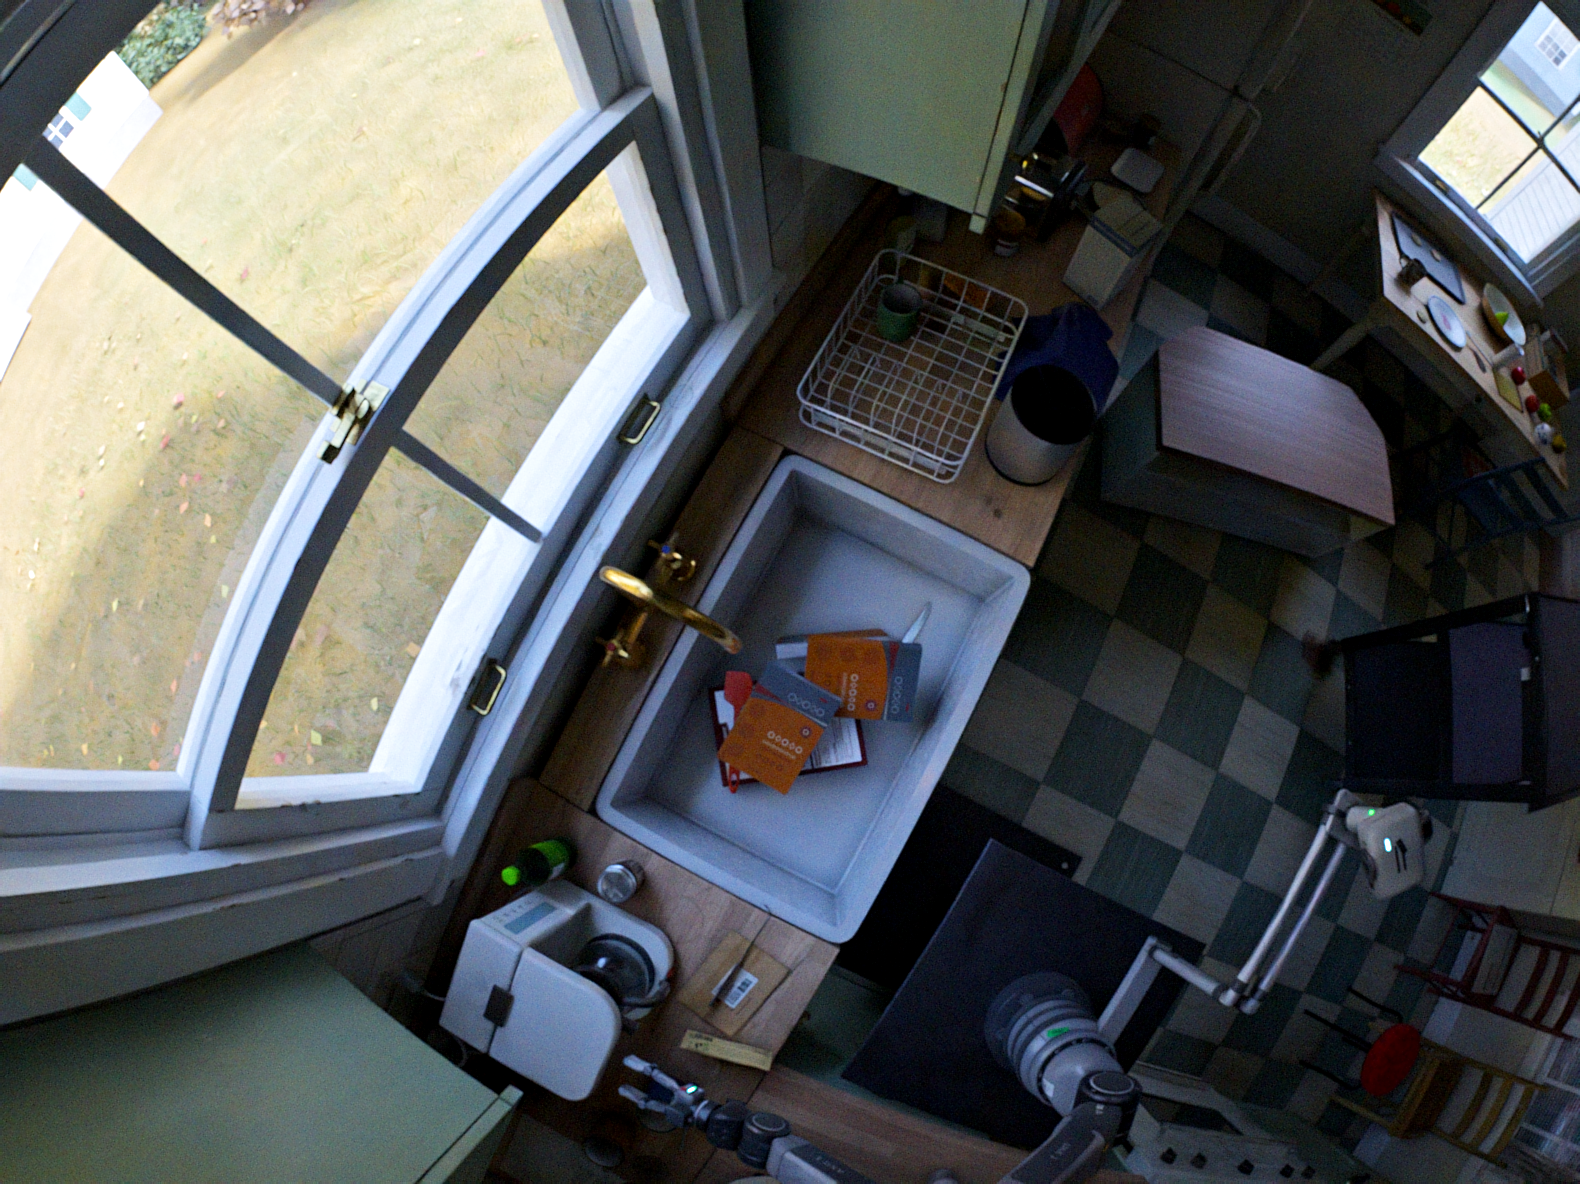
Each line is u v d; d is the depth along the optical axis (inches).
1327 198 69.91
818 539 54.49
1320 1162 44.10
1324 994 69.41
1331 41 43.29
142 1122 7.26
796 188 34.98
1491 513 63.35
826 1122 38.01
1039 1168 20.35
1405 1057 49.99
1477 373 54.44
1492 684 50.83
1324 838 23.68
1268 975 23.80
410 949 33.47
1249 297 88.37
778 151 30.16
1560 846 47.33
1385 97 45.12
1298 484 62.90
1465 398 80.69
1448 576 79.73
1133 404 73.02
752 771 46.48
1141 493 77.04
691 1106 25.08
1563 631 36.73
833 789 51.18
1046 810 75.97
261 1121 11.46
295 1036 16.45
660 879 41.25
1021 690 78.43
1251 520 75.22
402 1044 20.52
